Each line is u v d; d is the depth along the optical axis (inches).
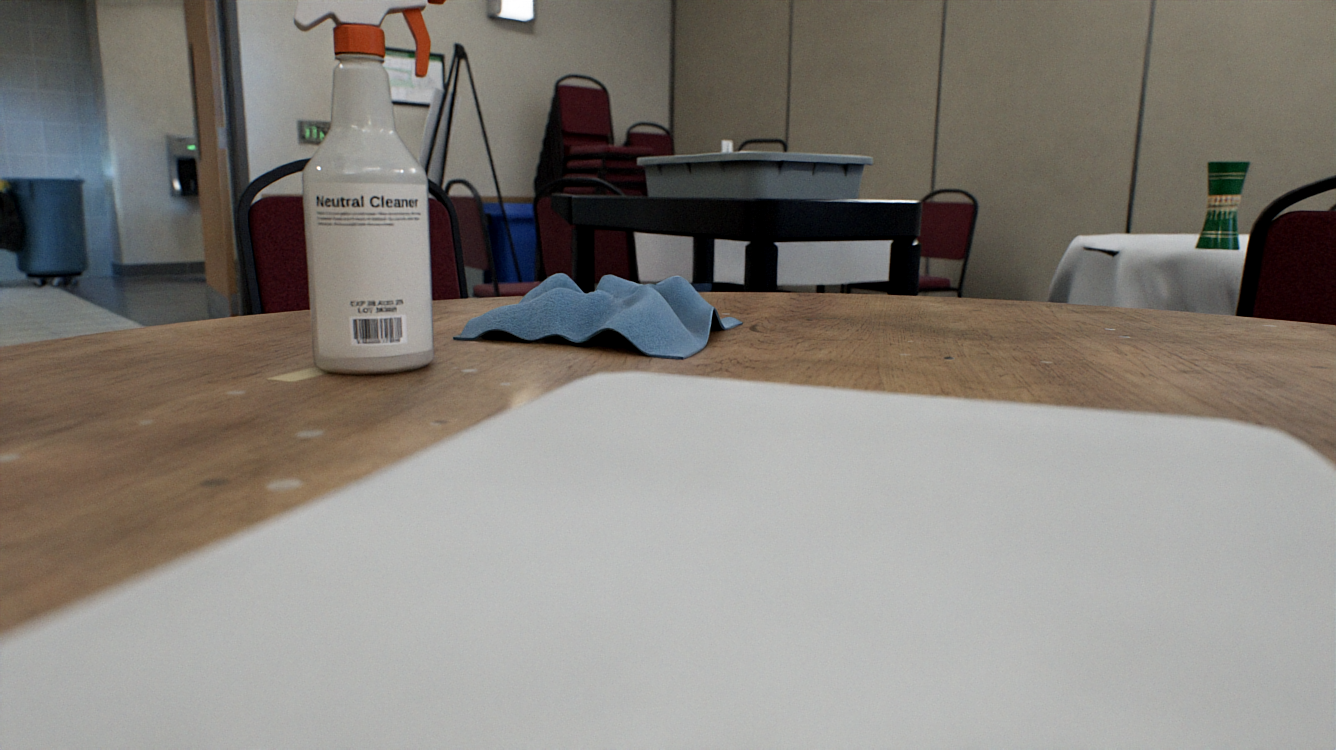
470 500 9.58
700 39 252.50
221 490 15.09
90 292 299.80
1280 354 30.32
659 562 7.81
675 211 74.89
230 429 18.97
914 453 11.50
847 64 217.98
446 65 213.47
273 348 28.89
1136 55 170.33
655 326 29.07
